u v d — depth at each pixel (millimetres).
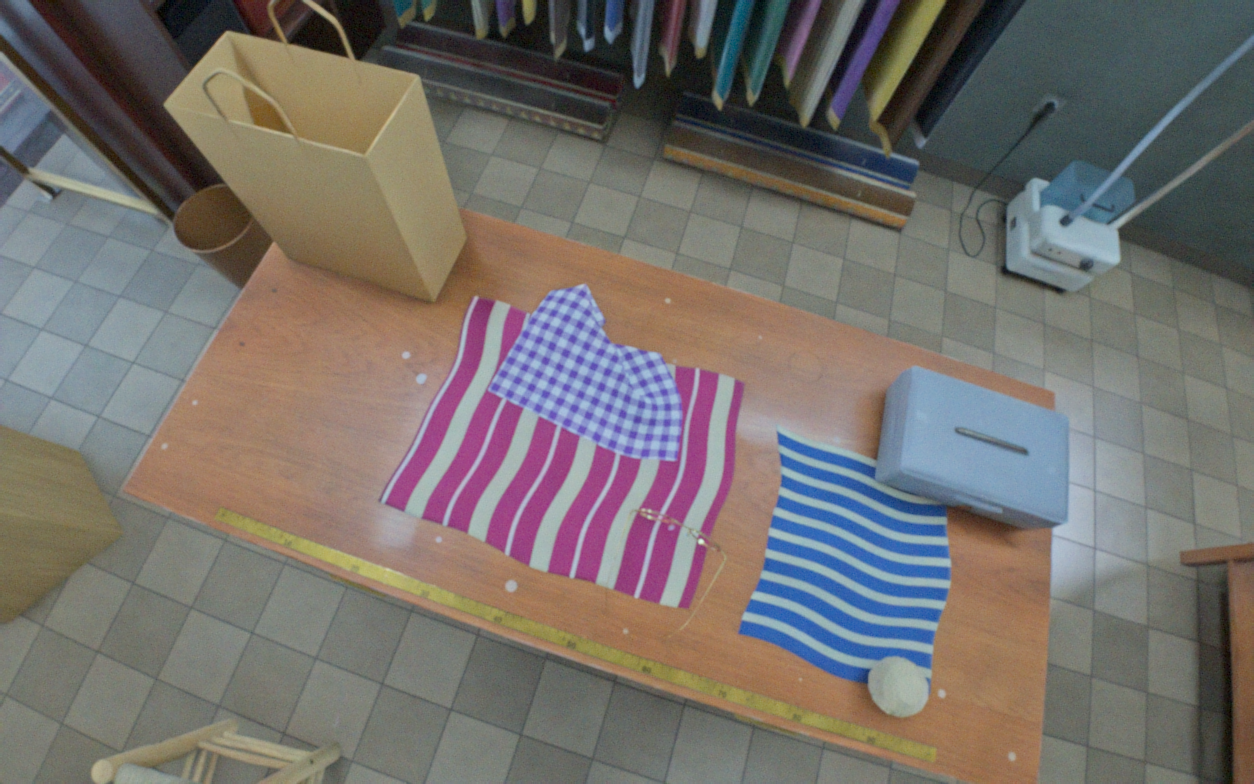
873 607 711
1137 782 1413
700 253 1945
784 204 2046
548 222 1956
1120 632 1560
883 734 656
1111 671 1519
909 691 624
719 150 1976
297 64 626
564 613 689
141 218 1879
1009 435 718
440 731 1387
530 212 1967
